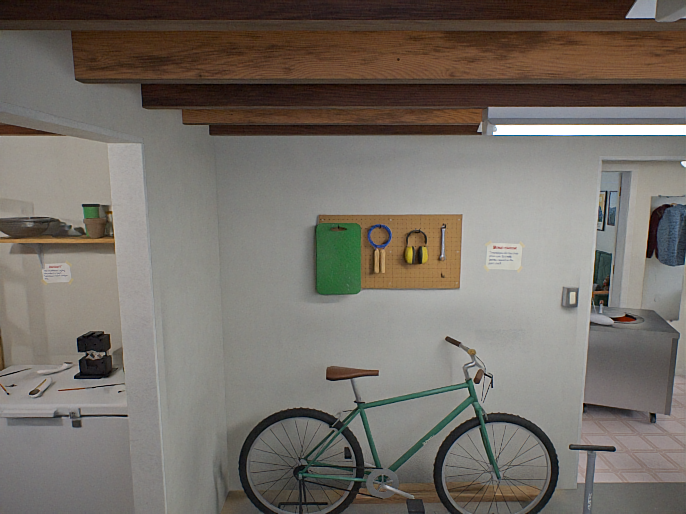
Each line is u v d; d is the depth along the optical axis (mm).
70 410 2091
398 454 2773
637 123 1561
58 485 2162
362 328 2657
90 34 1181
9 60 962
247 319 2646
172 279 1879
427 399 2723
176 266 1925
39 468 2149
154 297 1700
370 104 1602
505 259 2598
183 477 2004
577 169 2532
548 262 2607
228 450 2763
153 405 1734
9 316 2635
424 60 1195
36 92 1047
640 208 4284
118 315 2638
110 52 1188
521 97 1601
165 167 1808
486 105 1605
